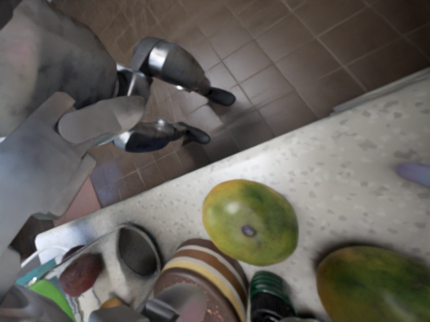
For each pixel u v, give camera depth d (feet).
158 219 0.934
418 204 0.484
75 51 0.895
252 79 3.007
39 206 0.166
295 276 0.632
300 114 2.682
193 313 0.340
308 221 0.609
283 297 0.575
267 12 2.869
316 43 2.564
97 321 0.287
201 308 0.355
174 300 0.349
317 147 0.592
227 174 0.745
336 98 2.469
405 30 2.136
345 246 0.562
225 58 3.230
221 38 3.254
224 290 0.580
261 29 2.919
